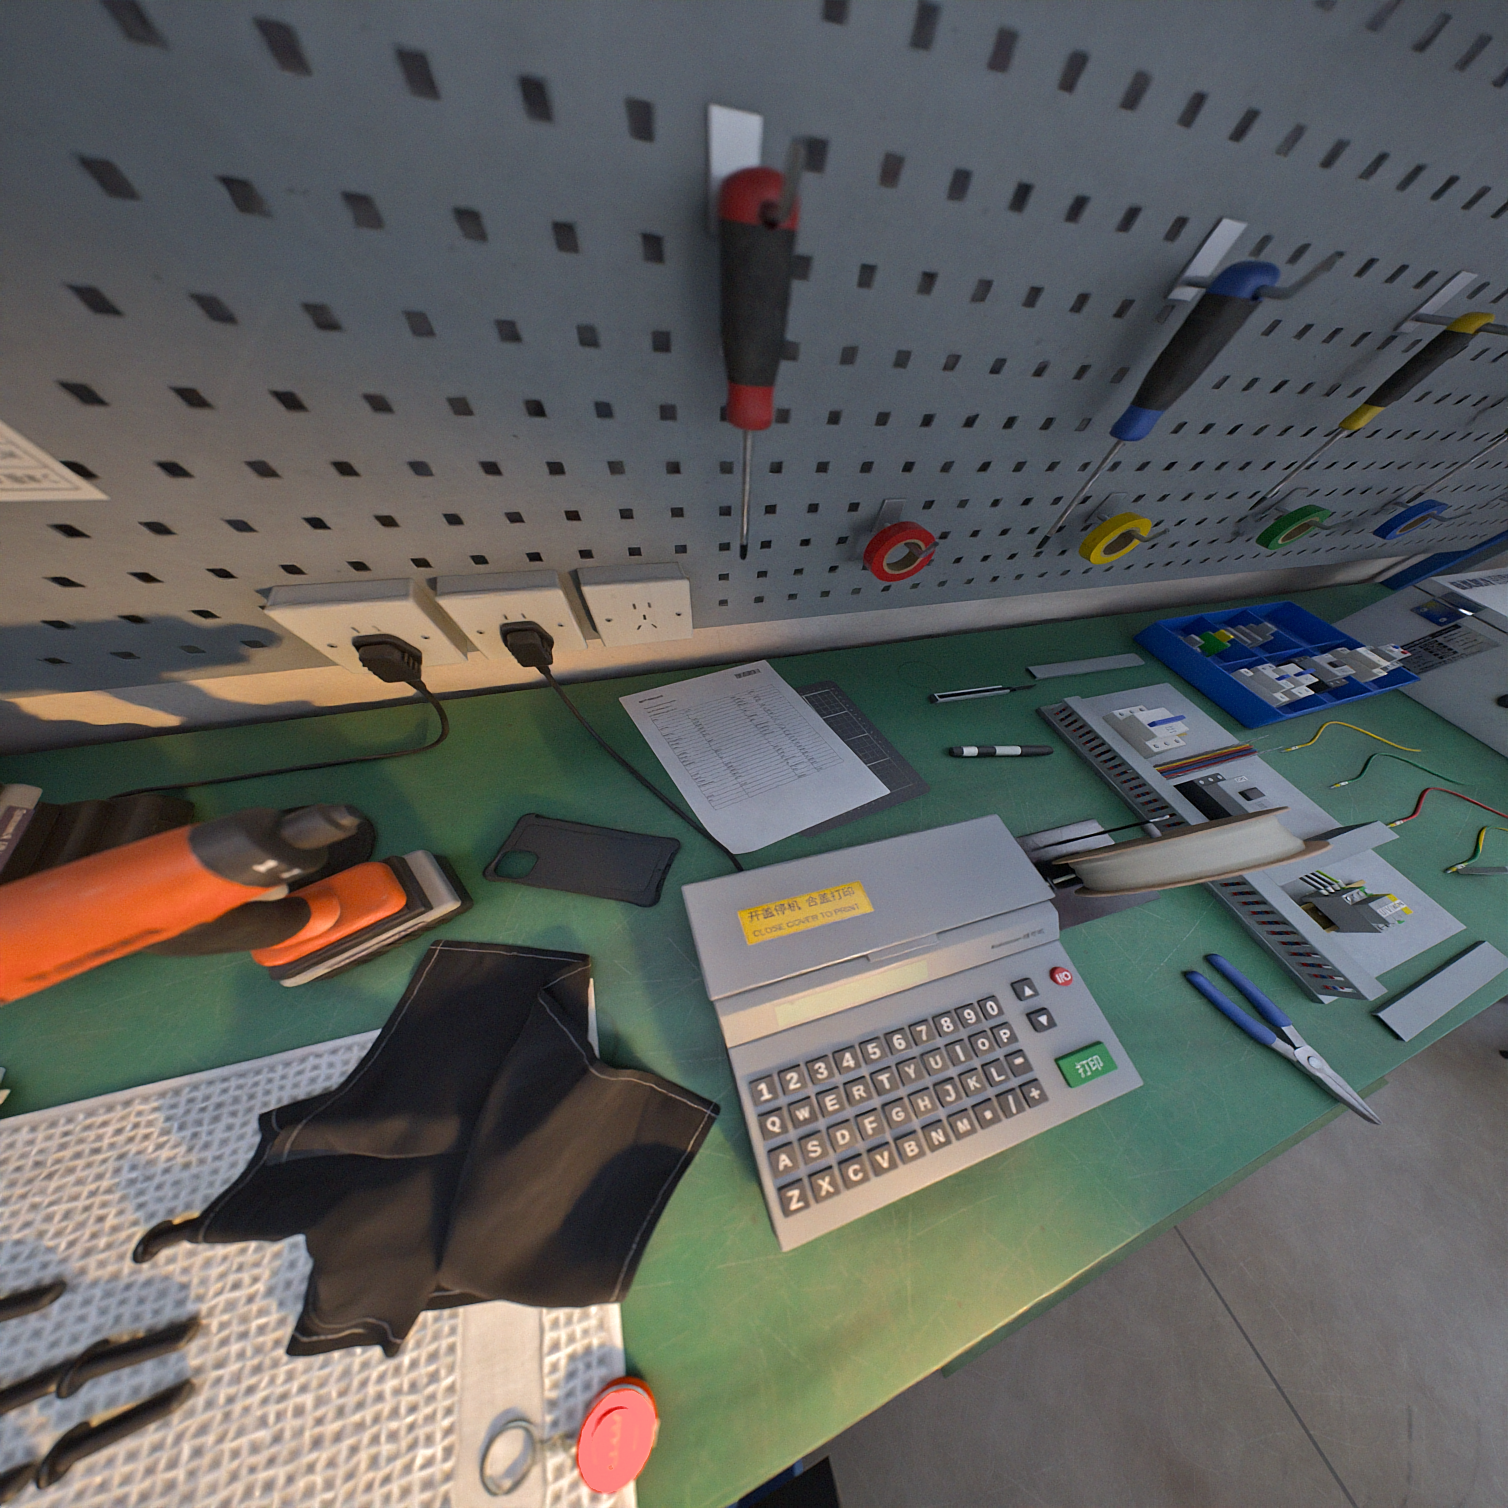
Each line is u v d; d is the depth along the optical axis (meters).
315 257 0.183
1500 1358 0.820
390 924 0.323
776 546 0.396
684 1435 0.241
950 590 0.536
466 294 0.204
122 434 0.216
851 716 0.570
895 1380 0.261
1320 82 0.215
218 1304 0.247
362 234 0.181
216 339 0.196
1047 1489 0.679
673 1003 0.361
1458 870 0.532
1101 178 0.226
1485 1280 0.883
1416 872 0.531
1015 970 0.351
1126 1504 0.679
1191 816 0.483
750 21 0.161
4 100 0.139
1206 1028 0.398
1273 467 0.483
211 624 0.321
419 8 0.143
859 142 0.194
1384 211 0.276
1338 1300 0.841
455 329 0.214
